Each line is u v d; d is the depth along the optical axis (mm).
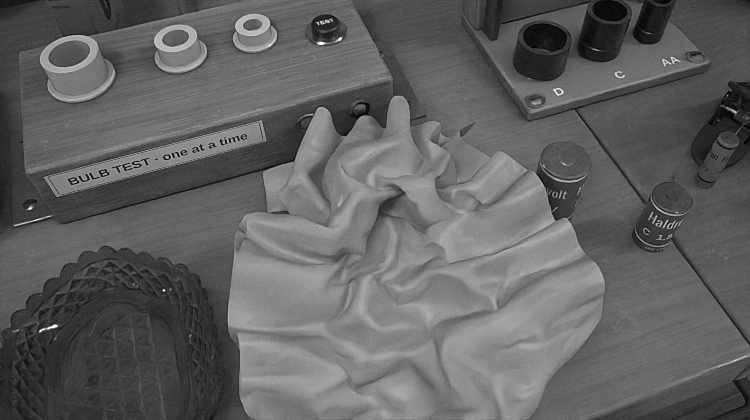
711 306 442
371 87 489
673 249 469
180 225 491
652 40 574
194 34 495
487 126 542
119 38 521
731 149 464
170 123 466
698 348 425
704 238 474
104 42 519
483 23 588
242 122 473
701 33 603
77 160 450
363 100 496
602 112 548
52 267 472
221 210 498
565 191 445
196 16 535
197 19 533
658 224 443
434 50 598
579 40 569
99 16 546
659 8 548
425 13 629
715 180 492
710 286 452
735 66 577
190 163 487
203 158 487
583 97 543
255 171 520
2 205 506
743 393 552
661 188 440
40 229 492
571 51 575
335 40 510
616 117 545
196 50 495
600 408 403
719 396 624
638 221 463
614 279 456
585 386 412
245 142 489
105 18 560
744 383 553
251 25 515
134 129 463
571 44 581
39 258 476
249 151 498
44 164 447
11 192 513
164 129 463
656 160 517
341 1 543
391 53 593
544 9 600
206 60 504
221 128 471
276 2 544
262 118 477
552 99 542
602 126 539
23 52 514
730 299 445
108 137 459
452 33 611
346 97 488
